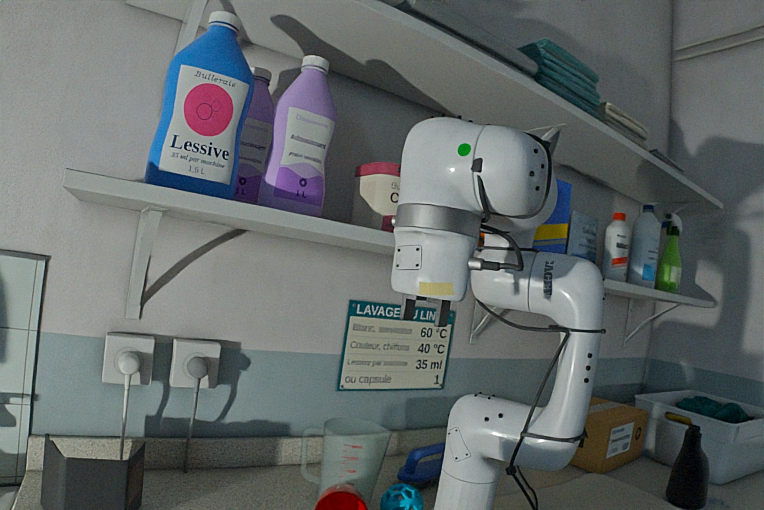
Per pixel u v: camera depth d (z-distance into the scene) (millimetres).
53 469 562
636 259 1270
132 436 764
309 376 949
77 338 713
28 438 672
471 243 393
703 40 1626
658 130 1698
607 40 1486
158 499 676
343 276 981
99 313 732
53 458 565
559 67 997
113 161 733
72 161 697
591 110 1061
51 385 691
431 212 383
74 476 552
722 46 1560
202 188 602
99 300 732
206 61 593
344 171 970
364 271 1007
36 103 660
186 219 806
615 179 1383
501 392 1258
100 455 720
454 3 1109
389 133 1024
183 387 813
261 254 885
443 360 1131
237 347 867
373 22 717
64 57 677
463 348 1171
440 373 1129
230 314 857
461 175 376
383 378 1040
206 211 567
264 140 784
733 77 1547
